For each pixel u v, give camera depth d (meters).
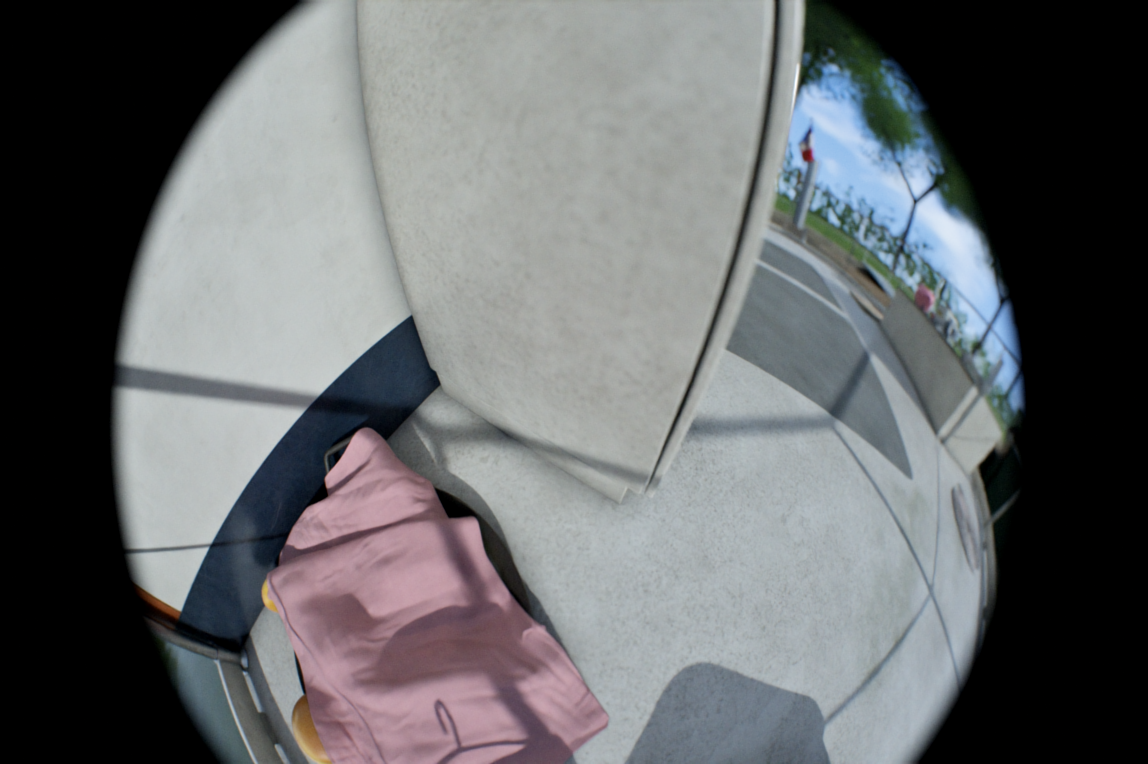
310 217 0.180
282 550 0.252
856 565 0.283
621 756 0.190
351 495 0.288
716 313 0.185
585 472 0.383
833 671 0.192
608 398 0.266
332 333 0.280
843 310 1.033
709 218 0.120
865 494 0.365
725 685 0.229
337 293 0.264
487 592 0.305
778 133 0.066
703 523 0.366
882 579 0.248
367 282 0.301
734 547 0.341
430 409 0.489
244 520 0.191
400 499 0.293
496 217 0.198
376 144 0.187
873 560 0.277
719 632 0.273
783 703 0.191
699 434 0.463
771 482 0.401
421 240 0.265
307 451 0.292
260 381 0.194
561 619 0.295
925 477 0.358
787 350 0.655
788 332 0.725
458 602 0.276
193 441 0.105
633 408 0.255
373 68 0.107
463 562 0.300
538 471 0.418
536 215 0.180
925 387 0.575
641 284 0.174
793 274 1.206
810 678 0.200
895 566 0.252
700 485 0.404
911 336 0.705
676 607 0.299
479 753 0.160
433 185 0.202
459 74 0.110
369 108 0.150
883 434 0.467
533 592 0.314
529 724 0.197
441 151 0.170
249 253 0.125
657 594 0.311
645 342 0.203
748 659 0.243
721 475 0.413
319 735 0.107
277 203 0.130
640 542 0.354
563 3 0.055
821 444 0.449
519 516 0.375
